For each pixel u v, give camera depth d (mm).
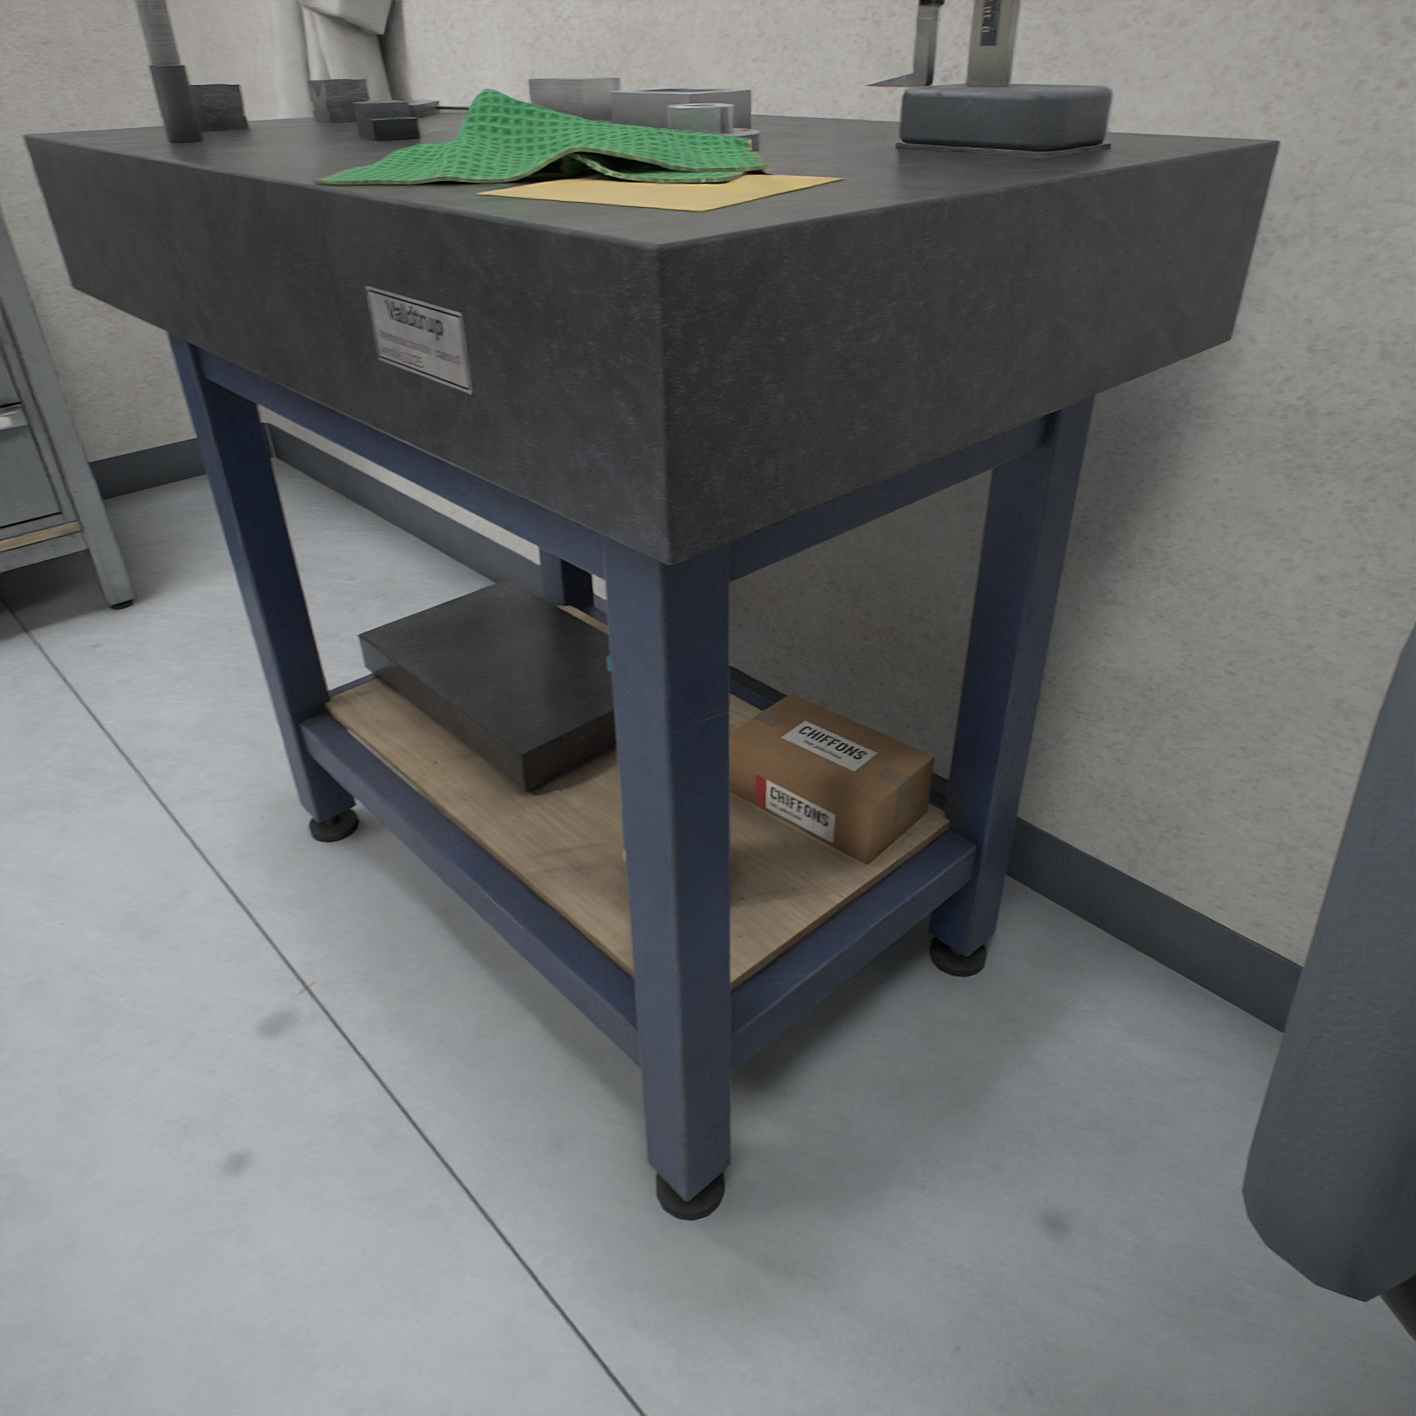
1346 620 974
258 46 2097
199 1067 1173
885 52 1101
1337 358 898
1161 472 1051
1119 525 1107
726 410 503
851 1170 1055
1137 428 1052
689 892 784
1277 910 1141
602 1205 1027
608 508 539
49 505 1970
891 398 588
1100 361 735
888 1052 1176
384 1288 962
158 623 2077
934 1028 1203
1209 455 1010
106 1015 1238
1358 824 261
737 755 1183
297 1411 877
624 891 1084
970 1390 882
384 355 658
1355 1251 294
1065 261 655
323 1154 1079
